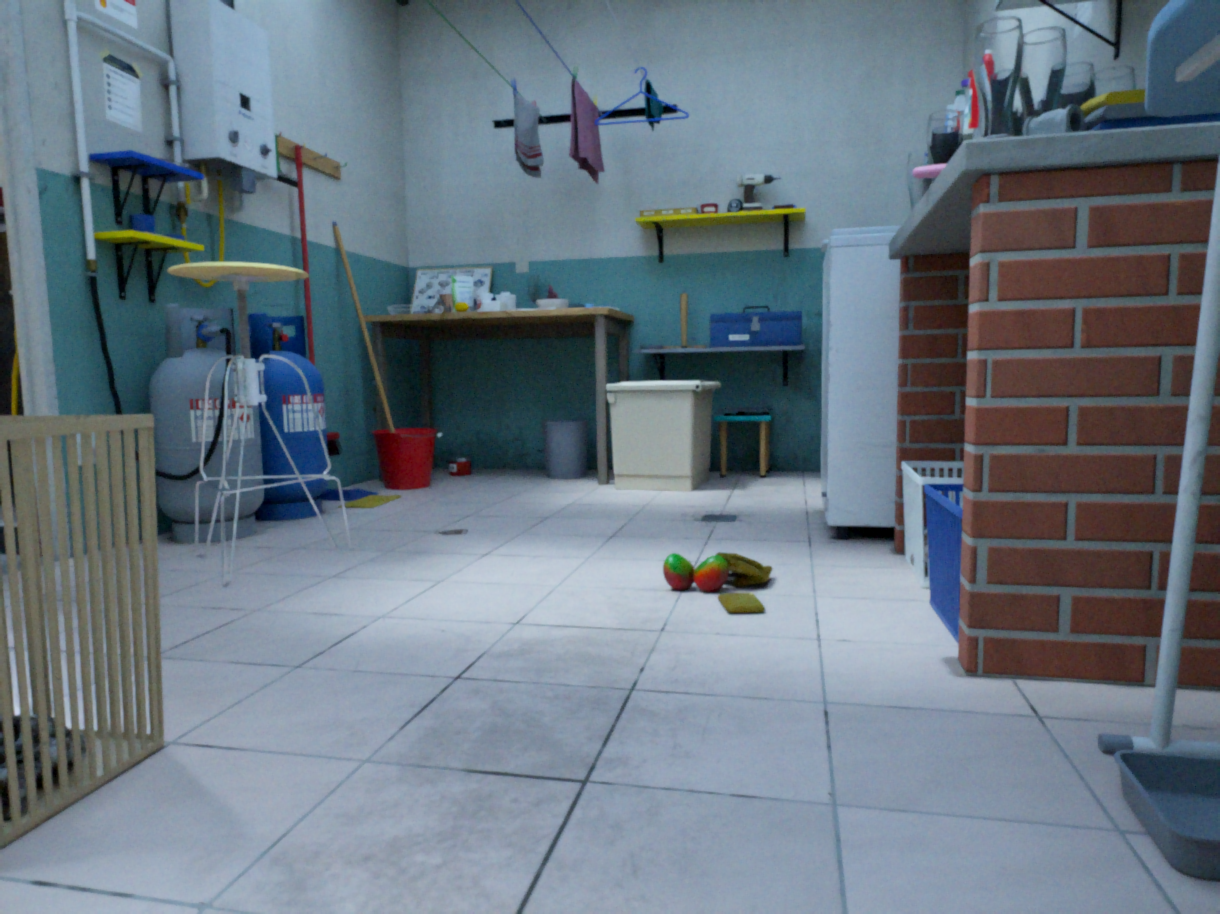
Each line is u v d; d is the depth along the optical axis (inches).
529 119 149.69
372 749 43.57
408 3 166.91
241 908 30.63
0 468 34.20
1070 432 49.62
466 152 168.01
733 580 77.61
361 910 30.40
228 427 99.18
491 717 47.39
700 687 51.37
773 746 43.12
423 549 93.96
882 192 151.94
